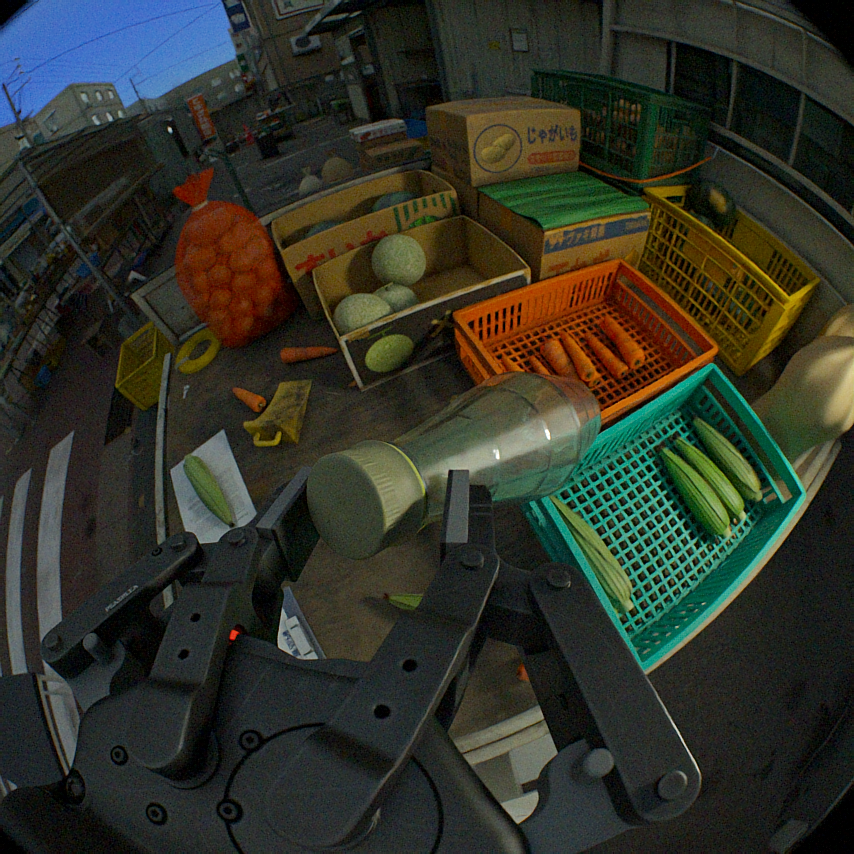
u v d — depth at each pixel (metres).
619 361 0.709
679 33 0.322
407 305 0.829
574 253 0.729
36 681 0.473
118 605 0.058
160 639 0.067
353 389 0.864
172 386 1.025
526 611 0.063
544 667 0.062
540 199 0.725
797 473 0.515
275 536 0.090
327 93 6.919
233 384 0.960
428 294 0.985
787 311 0.494
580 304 0.843
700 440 0.631
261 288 0.890
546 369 0.778
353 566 0.648
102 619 0.053
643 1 0.297
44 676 0.524
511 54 2.330
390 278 0.842
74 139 1.360
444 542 0.081
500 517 0.648
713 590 0.401
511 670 0.502
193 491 0.797
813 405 0.344
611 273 0.783
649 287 0.696
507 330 0.828
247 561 0.076
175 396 0.995
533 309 0.797
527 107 0.655
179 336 1.138
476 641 0.072
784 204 0.460
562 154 0.766
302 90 6.576
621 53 0.589
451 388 0.815
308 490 0.106
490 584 0.066
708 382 0.694
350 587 0.628
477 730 0.454
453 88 2.664
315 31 3.732
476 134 0.677
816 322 0.516
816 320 0.513
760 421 0.472
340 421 0.823
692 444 0.631
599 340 0.814
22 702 0.401
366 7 2.429
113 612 0.056
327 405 0.853
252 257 0.794
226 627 0.055
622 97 0.762
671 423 0.654
